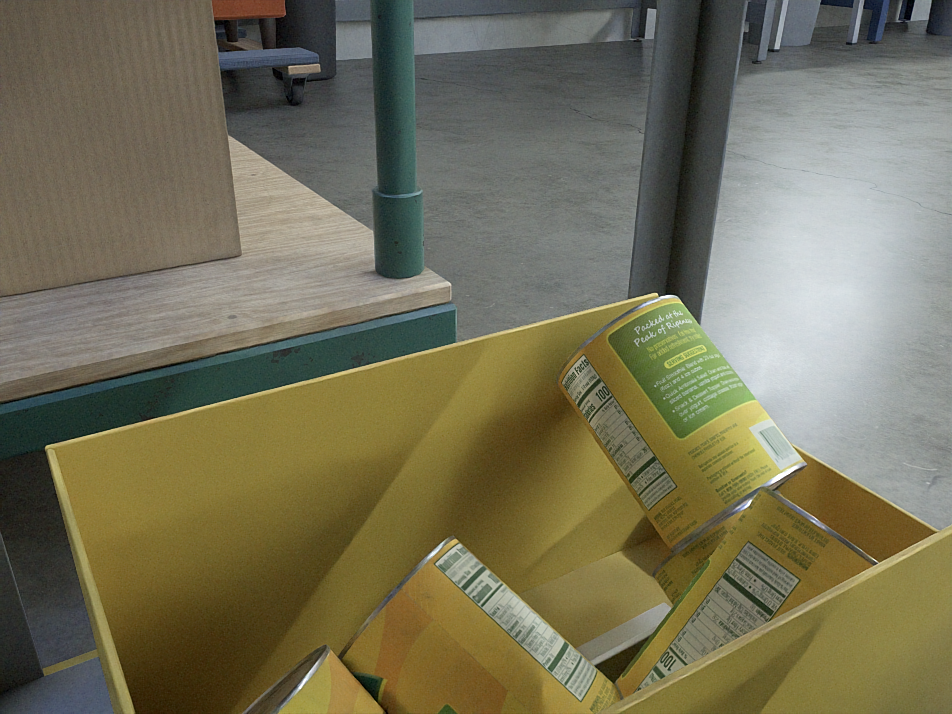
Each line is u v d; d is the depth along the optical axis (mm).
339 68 3032
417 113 2362
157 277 707
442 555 344
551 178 1793
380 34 630
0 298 664
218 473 372
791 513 322
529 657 327
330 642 448
